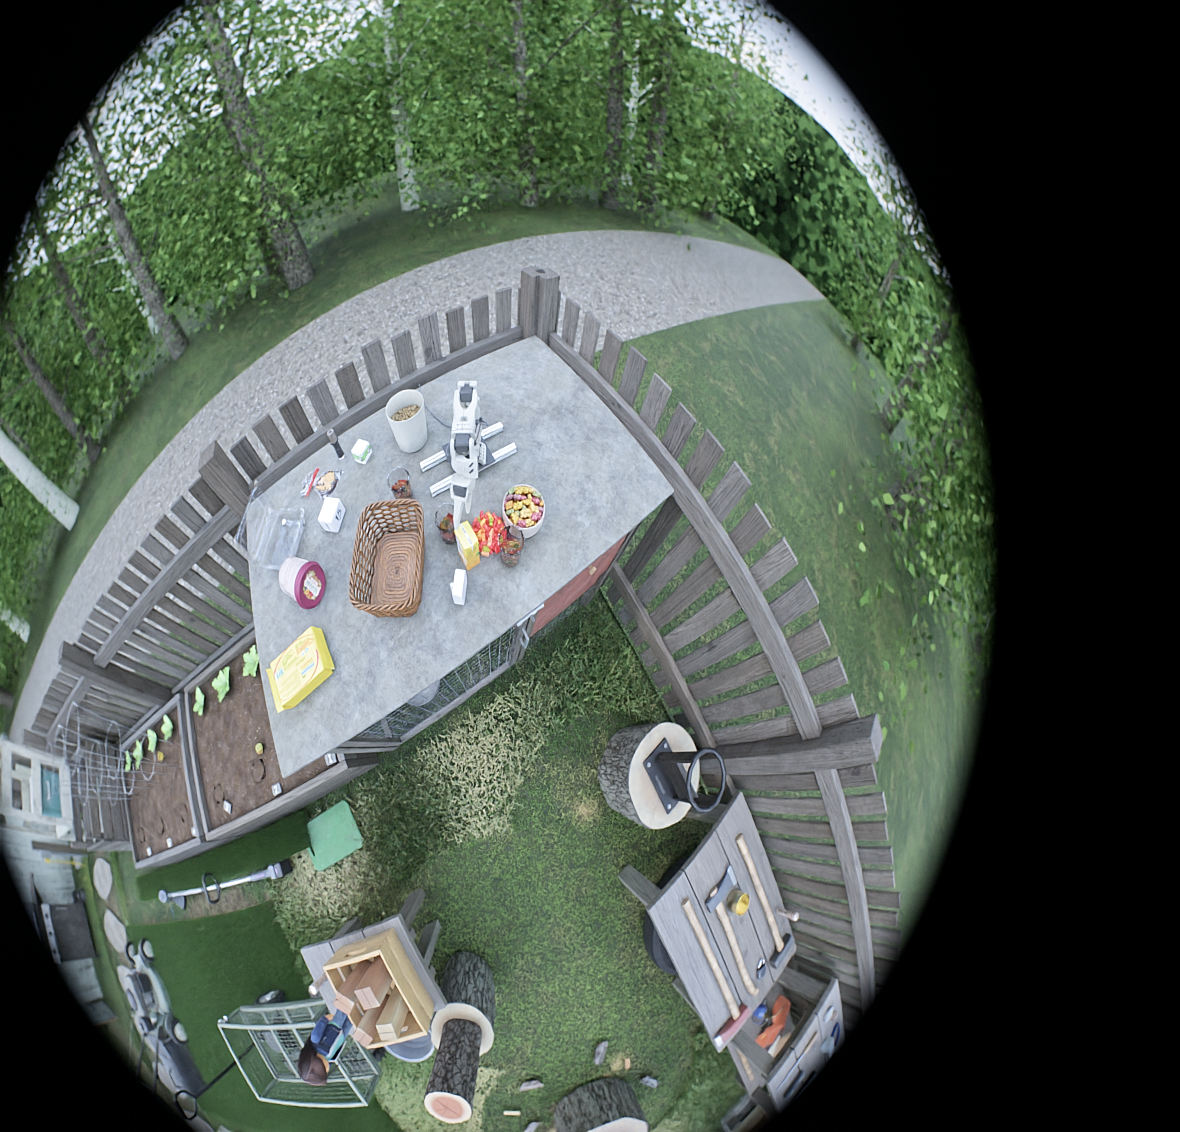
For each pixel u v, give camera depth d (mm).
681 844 1208
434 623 774
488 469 946
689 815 1165
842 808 369
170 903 985
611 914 1122
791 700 613
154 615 991
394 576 825
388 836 1341
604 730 1531
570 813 1381
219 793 1086
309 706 705
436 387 1122
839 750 387
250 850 1200
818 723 512
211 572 1130
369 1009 593
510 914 1191
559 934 1116
